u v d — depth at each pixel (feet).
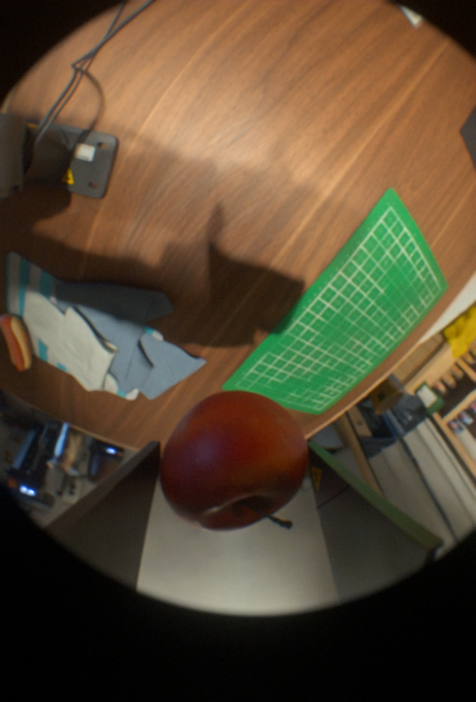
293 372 1.312
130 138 0.607
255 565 2.257
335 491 0.168
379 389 7.665
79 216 0.697
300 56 0.538
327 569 2.532
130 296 0.854
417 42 0.480
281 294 1.033
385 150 0.758
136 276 0.873
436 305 1.300
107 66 0.441
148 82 0.515
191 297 0.966
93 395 1.204
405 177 0.828
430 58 0.518
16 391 1.105
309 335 1.177
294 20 0.452
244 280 0.968
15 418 1.727
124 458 2.361
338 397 1.581
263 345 1.158
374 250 0.984
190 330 1.052
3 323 0.699
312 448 0.251
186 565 1.829
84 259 0.786
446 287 1.218
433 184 0.857
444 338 3.335
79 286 0.800
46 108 0.447
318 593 1.966
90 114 0.520
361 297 1.111
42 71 0.359
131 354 0.930
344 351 1.302
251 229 0.863
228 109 0.622
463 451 2.415
